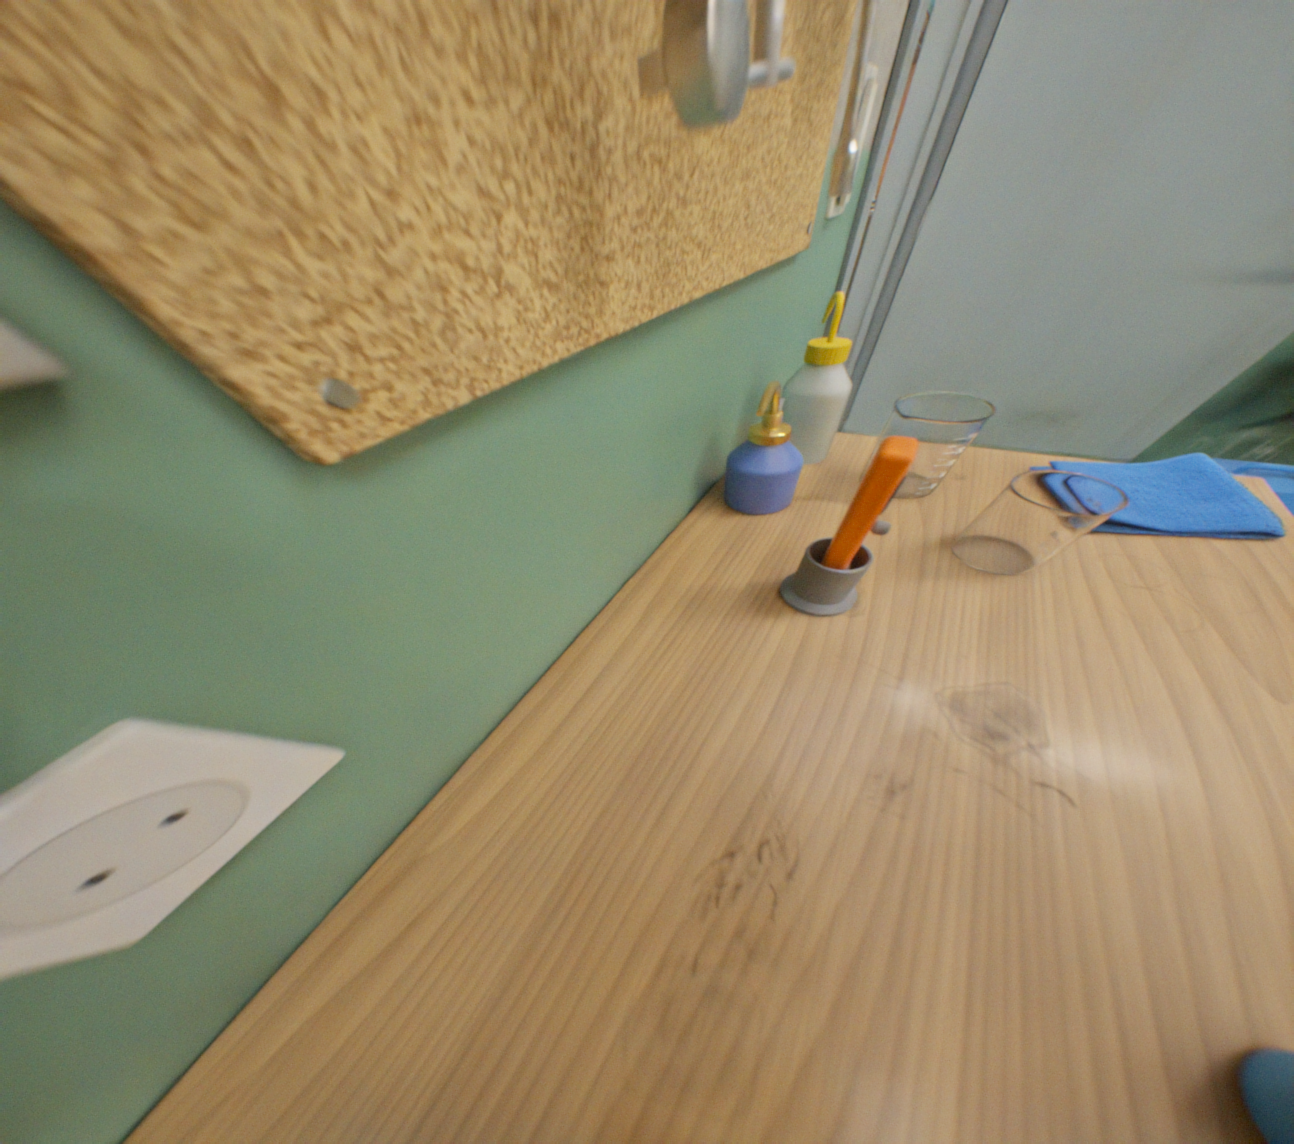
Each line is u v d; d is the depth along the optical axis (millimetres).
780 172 284
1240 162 853
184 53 72
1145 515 367
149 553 102
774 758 249
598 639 328
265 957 190
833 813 225
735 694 282
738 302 339
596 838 226
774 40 160
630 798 240
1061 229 1025
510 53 115
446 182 114
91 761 104
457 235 122
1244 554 340
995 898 194
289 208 91
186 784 124
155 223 77
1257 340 1058
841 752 248
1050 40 820
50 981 121
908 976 178
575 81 134
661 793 239
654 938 193
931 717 260
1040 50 833
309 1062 173
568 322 174
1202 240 957
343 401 113
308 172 91
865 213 547
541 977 187
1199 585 320
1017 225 1048
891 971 179
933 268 1181
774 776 241
